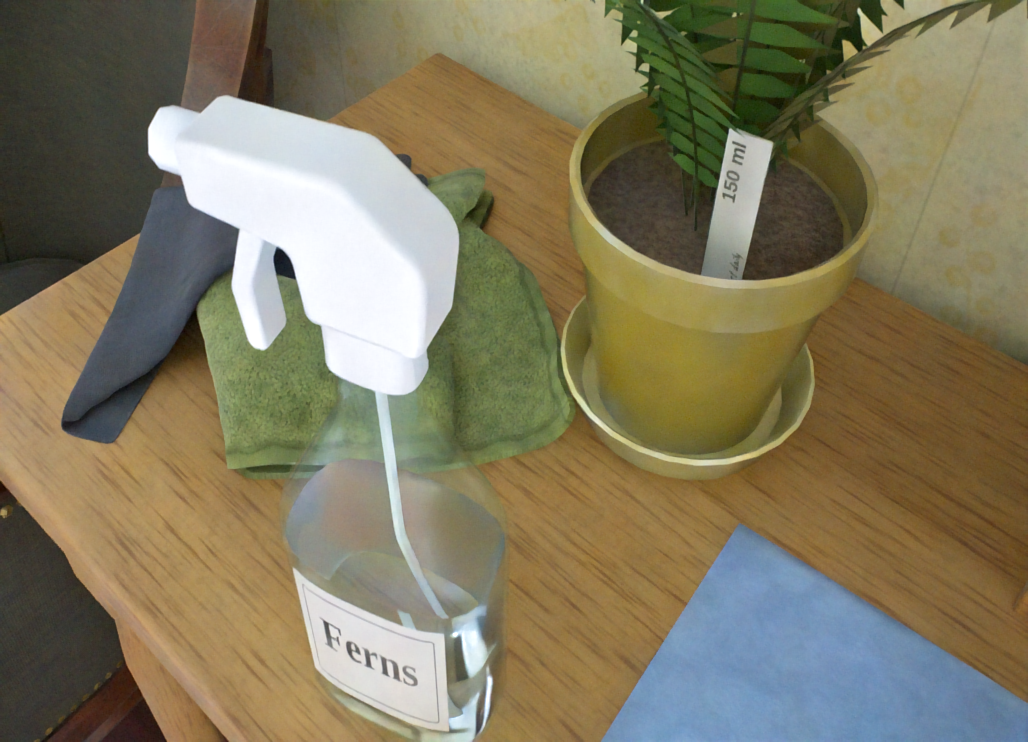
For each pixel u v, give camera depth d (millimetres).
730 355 423
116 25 905
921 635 431
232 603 438
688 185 465
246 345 487
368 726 401
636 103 473
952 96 515
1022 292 542
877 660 420
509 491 478
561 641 426
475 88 714
